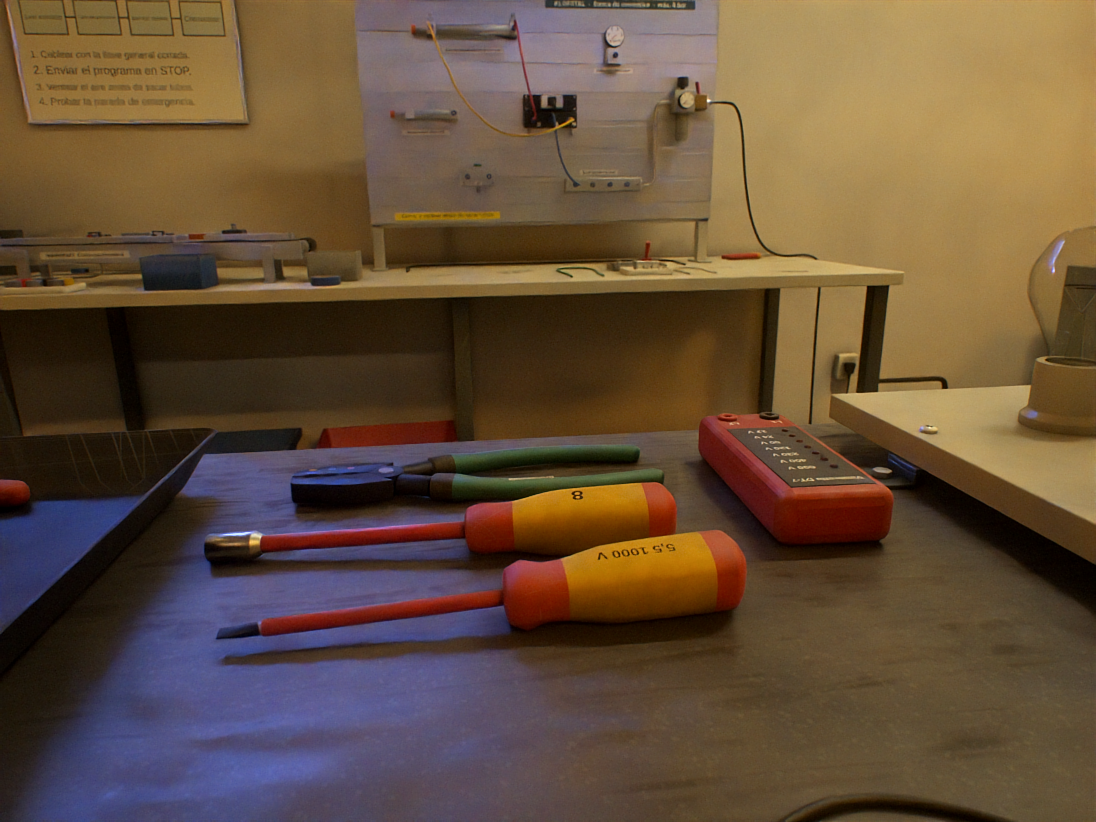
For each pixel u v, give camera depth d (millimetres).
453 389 2558
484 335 2521
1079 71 2522
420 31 1975
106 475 452
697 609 302
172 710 255
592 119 2110
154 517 403
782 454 413
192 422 2481
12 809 214
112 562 365
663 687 263
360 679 270
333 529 399
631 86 2099
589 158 2137
